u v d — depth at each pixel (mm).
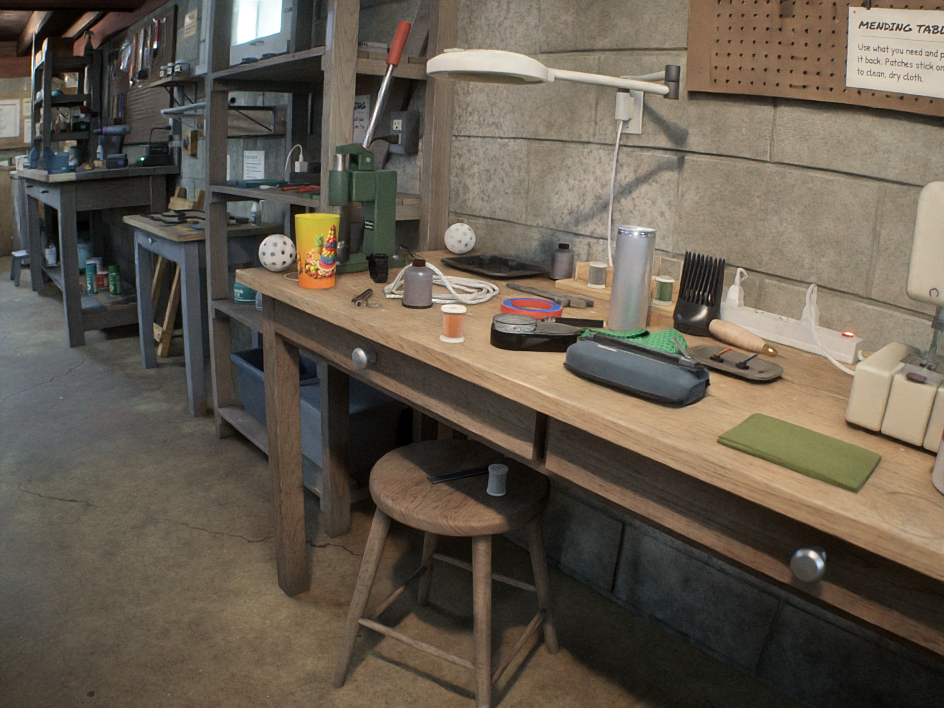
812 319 974
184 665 1266
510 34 1511
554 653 1393
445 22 1575
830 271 1067
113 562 1571
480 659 1097
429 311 1068
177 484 1990
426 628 1462
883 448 633
